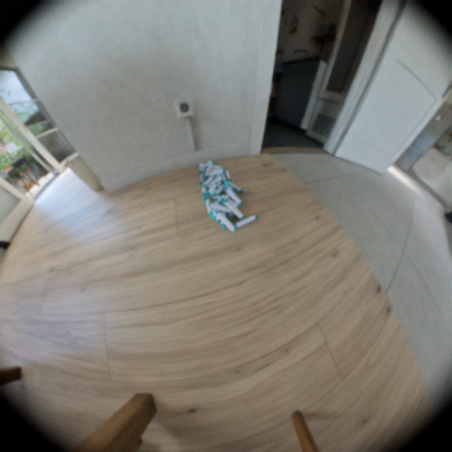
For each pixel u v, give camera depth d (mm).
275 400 92
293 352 156
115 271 258
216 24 128
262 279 266
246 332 194
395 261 238
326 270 266
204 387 116
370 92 303
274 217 381
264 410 80
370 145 596
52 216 395
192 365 146
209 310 224
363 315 170
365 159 717
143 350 150
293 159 664
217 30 146
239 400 98
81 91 133
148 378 112
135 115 298
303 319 199
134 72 181
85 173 387
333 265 272
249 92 366
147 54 153
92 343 124
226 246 321
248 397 102
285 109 1176
